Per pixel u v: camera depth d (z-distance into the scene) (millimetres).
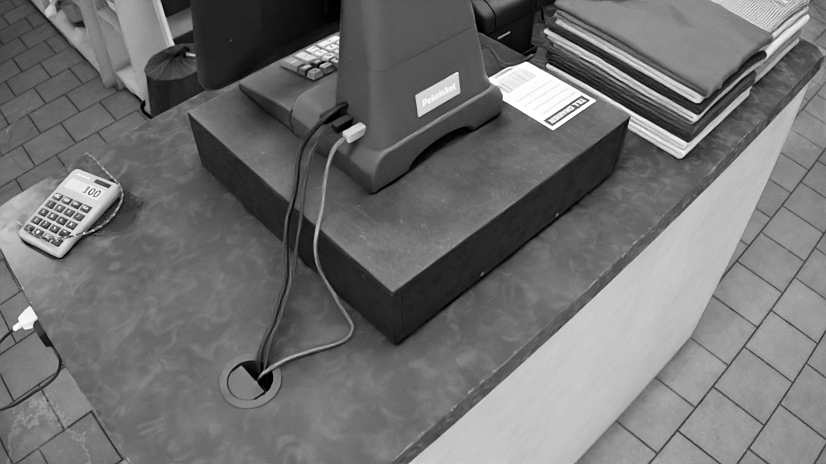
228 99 971
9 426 1855
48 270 900
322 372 803
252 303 869
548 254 926
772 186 2574
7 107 2927
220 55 761
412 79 792
